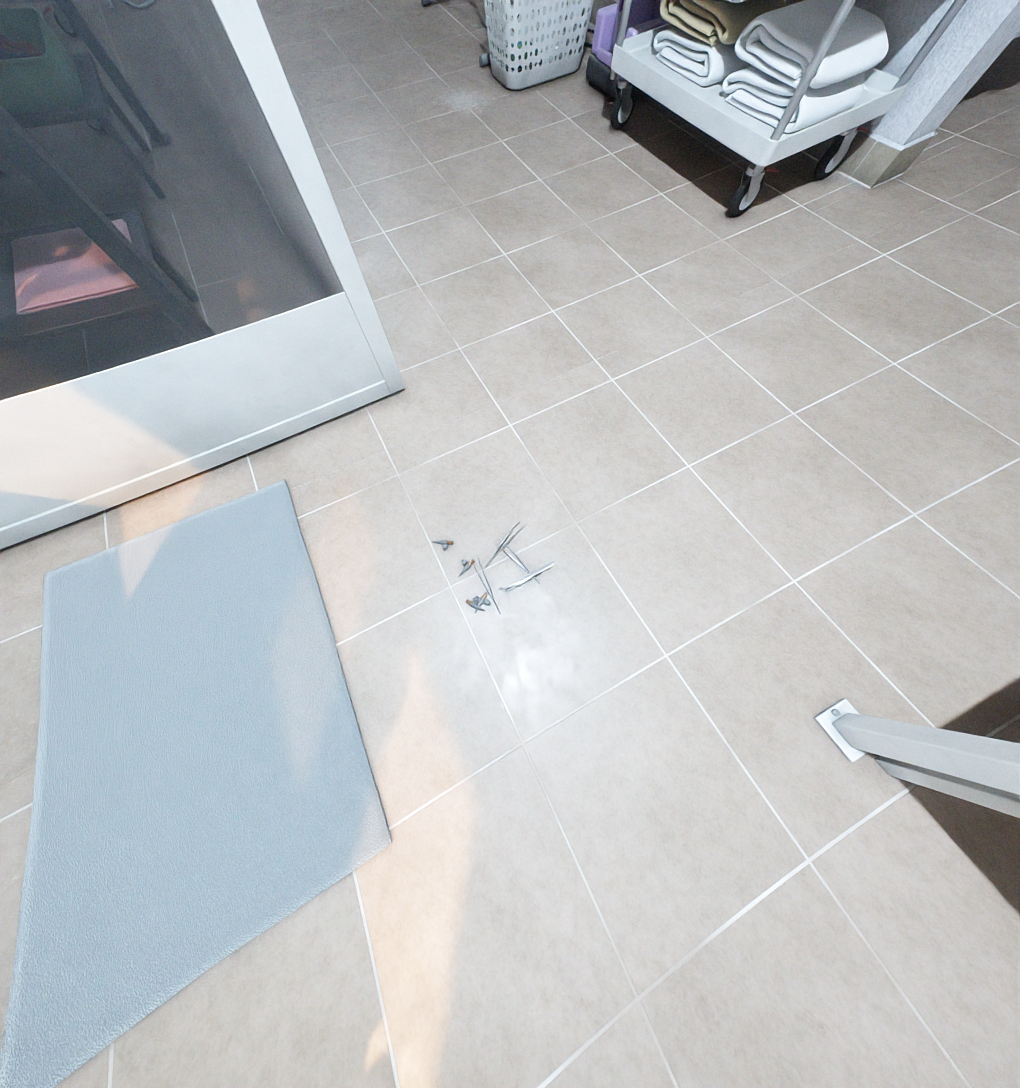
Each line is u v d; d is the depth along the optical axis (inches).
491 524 30.73
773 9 44.34
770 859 21.66
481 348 39.40
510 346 39.40
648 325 40.01
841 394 35.24
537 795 22.99
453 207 50.31
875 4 43.46
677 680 25.43
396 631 27.29
